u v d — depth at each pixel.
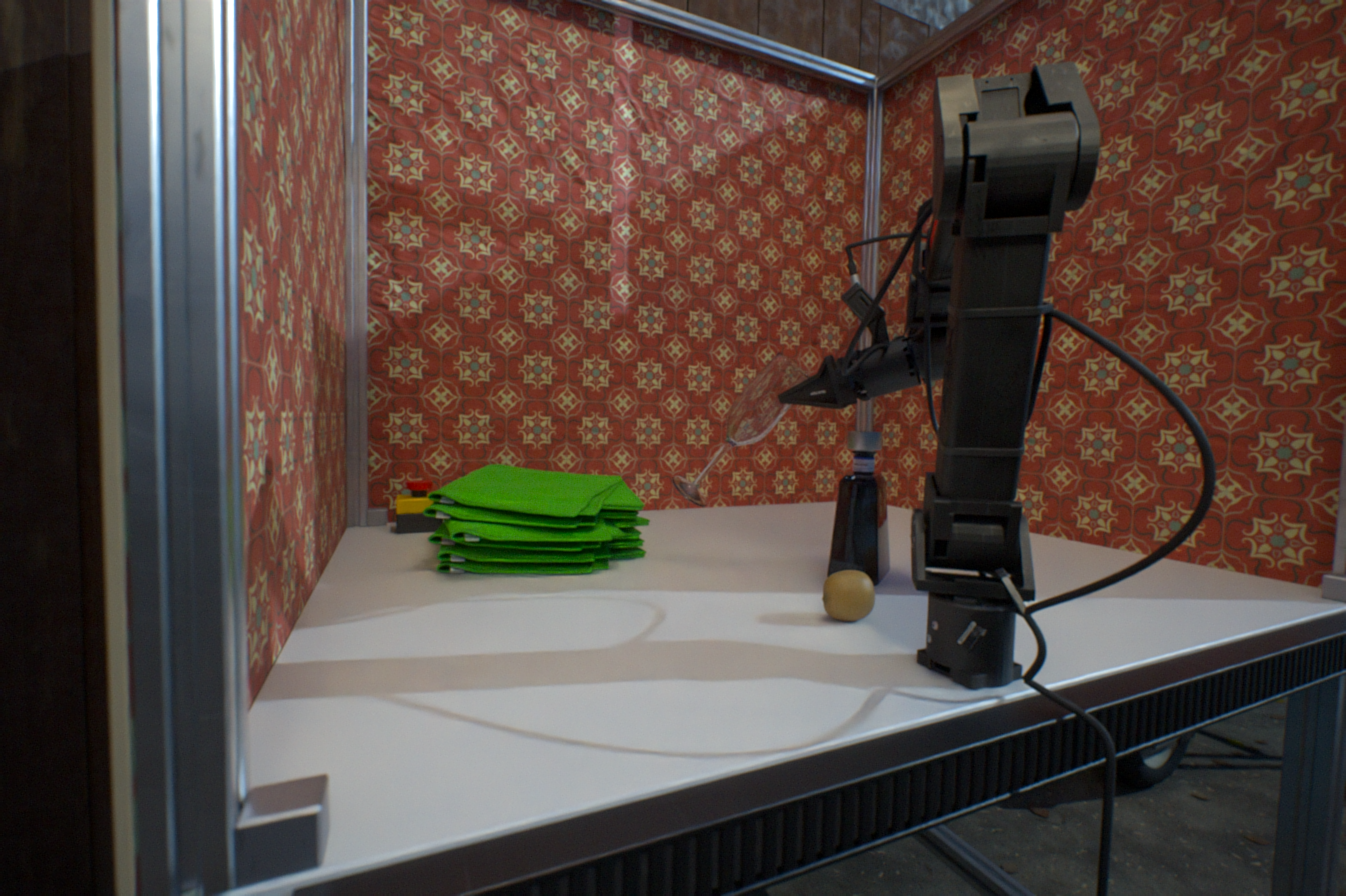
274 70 0.445
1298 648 0.530
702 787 0.310
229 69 0.231
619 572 0.728
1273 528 0.759
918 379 0.666
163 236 0.215
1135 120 0.904
